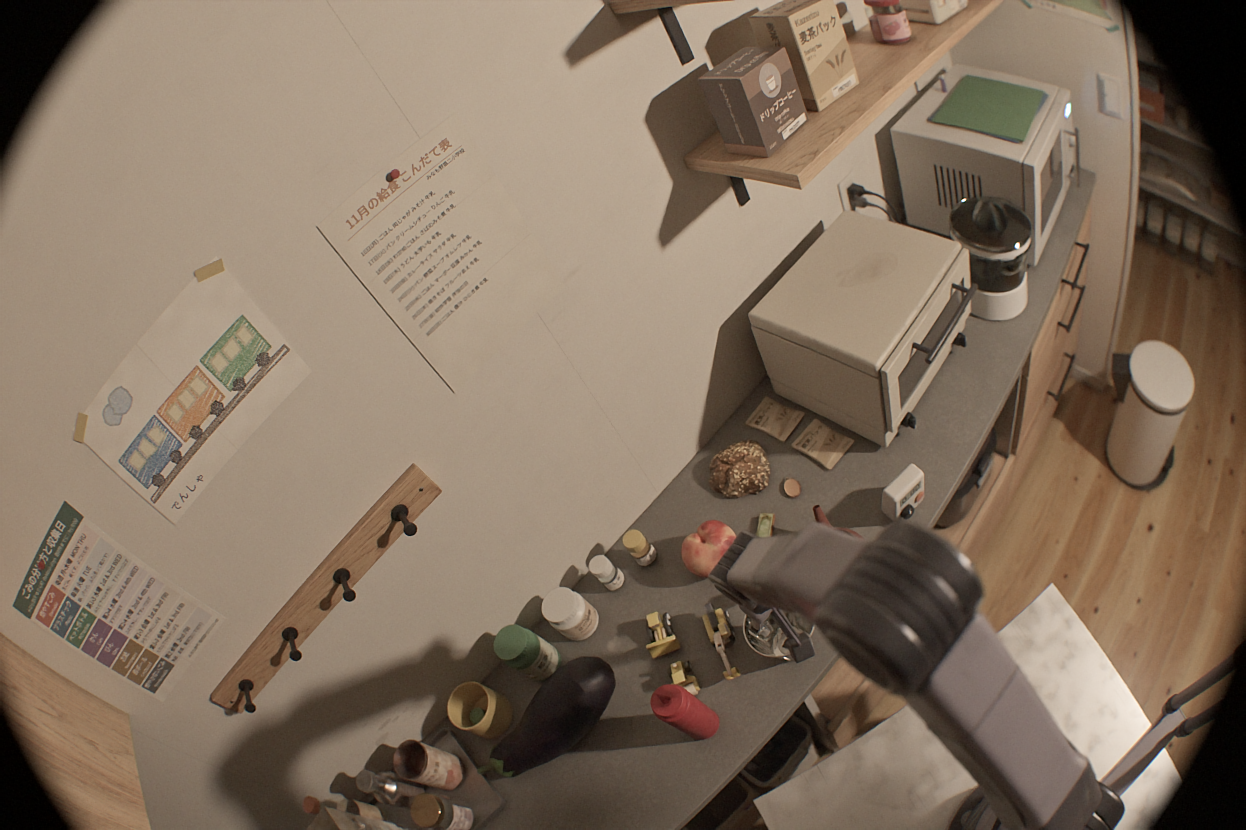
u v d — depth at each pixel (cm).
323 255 62.5
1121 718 56.4
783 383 112.3
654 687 94.2
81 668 54.8
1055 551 148.7
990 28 108.7
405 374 75.6
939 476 94.1
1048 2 86.3
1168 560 123.0
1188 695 35.4
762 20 74.0
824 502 101.5
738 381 119.2
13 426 41.6
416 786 94.5
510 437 90.4
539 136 72.9
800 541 40.4
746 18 83.4
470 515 91.4
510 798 90.5
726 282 105.9
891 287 93.3
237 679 72.4
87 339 46.4
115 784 47.1
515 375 86.5
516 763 88.4
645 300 95.9
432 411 80.3
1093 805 28.7
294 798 89.2
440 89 62.1
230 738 76.1
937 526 135.6
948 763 68.3
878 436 99.4
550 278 83.2
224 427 61.9
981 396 98.6
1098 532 143.3
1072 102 105.0
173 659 65.5
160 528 59.9
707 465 116.7
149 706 64.3
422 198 67.0
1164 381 116.3
